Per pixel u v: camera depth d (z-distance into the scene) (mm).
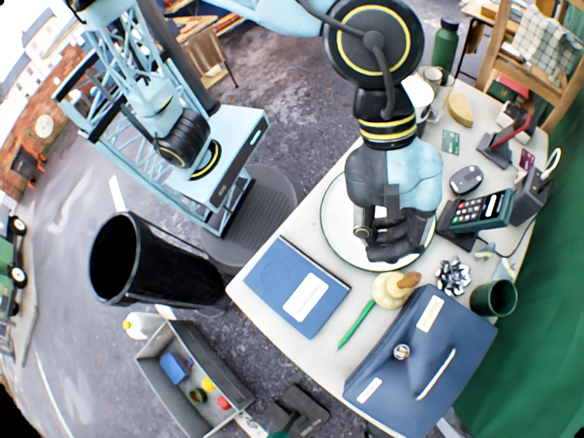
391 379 297
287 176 1172
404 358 309
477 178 472
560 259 371
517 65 499
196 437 703
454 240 451
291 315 449
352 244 500
